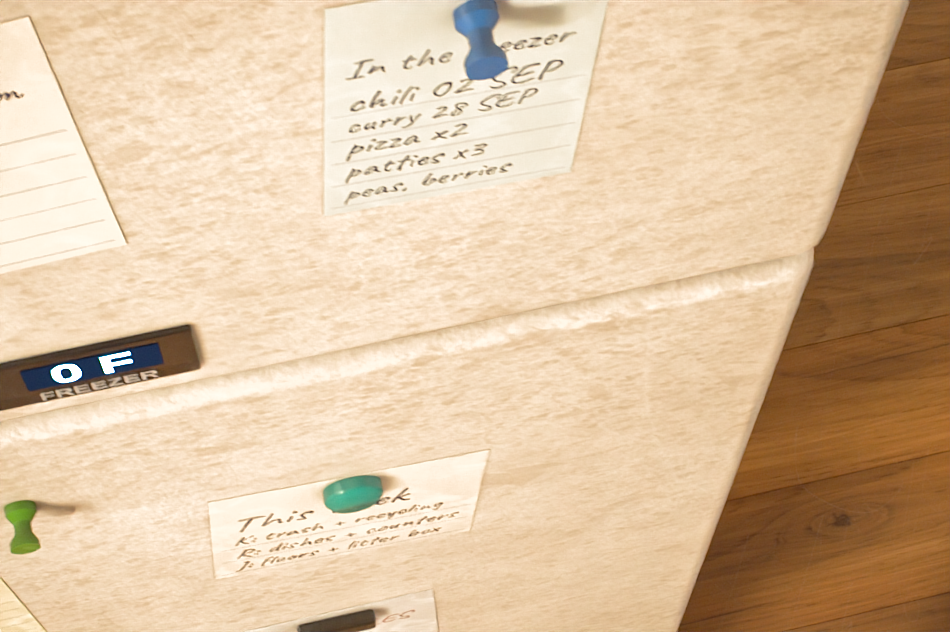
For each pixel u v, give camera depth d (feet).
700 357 3.619
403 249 2.979
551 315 3.356
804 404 7.443
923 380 7.478
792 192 3.098
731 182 3.021
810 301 7.565
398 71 2.532
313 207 2.803
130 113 2.483
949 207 7.689
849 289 7.582
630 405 3.754
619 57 2.625
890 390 7.464
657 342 3.512
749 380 3.776
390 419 3.555
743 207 3.107
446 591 4.538
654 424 3.873
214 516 3.787
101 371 3.091
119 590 4.051
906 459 7.385
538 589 4.683
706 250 3.217
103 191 2.632
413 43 2.482
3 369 3.014
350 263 2.981
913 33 7.909
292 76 2.492
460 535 4.208
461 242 3.001
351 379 3.362
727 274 3.378
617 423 3.823
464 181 2.829
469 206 2.904
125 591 4.064
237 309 3.034
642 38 2.595
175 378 3.205
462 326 3.340
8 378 3.044
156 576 4.024
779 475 7.360
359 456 3.681
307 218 2.828
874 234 7.650
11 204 2.609
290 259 2.927
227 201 2.734
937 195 7.703
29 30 2.276
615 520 4.349
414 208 2.872
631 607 5.000
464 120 2.678
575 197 2.952
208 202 2.725
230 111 2.532
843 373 7.482
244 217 2.785
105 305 2.927
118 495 3.594
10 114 2.420
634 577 4.770
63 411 3.286
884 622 7.201
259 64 2.451
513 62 2.574
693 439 3.999
